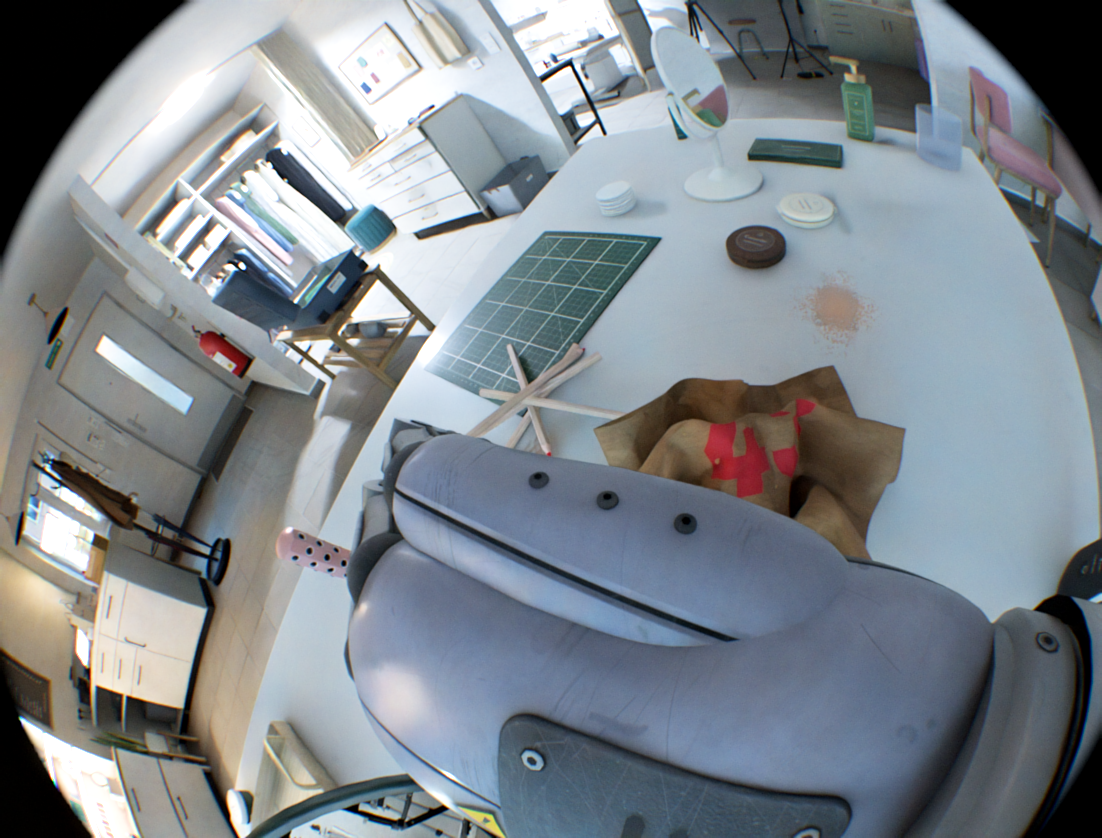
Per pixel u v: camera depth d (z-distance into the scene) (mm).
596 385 394
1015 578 157
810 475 258
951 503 206
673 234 454
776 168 441
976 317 237
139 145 970
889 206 331
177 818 819
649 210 501
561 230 568
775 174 435
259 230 2658
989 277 238
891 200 333
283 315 1402
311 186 2893
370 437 531
